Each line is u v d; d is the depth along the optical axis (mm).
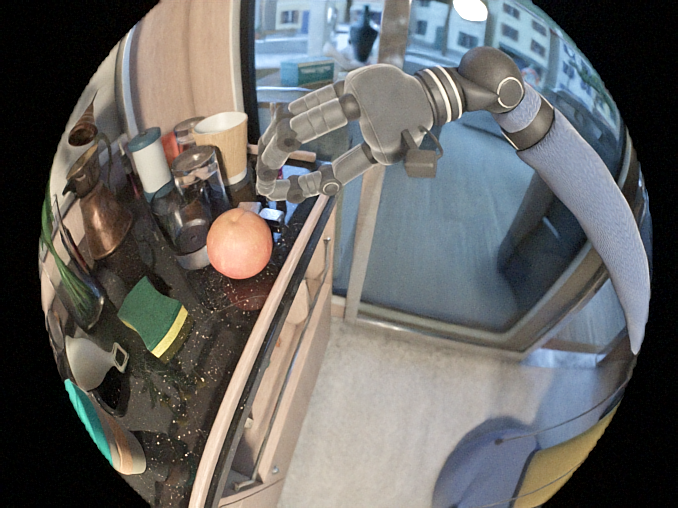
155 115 476
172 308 254
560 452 454
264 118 829
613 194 162
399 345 1180
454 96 200
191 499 130
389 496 736
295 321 655
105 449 72
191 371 238
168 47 389
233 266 278
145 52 319
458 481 648
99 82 205
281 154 226
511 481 587
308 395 822
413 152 205
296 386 576
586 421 785
